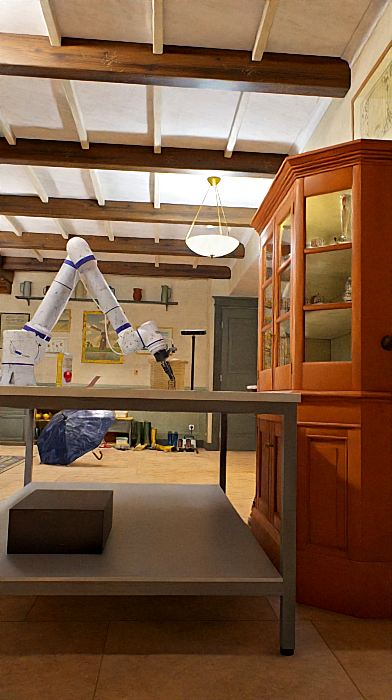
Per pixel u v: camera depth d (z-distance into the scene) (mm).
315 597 2135
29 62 3104
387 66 2659
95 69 3132
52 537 1941
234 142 4235
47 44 3122
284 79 3212
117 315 2910
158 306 8999
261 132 4186
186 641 1803
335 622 1990
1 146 4366
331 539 2145
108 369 8847
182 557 1935
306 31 3033
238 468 6315
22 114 4012
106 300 2912
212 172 4524
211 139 4320
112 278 8982
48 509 1949
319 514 2178
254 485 5098
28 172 4913
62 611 2026
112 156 4427
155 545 2082
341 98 3405
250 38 3103
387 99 2655
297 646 1788
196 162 4476
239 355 8527
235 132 4076
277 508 2556
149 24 3009
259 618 2007
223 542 2151
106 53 3143
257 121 4023
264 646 1781
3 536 2159
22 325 8793
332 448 2172
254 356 8544
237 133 4090
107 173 5032
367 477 2096
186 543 2122
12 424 8374
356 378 2137
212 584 1724
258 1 2815
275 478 2601
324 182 2287
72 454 6087
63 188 5427
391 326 2155
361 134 2989
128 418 8388
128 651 1722
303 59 3232
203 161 4481
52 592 1688
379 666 1669
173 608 2081
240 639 1828
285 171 2422
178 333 8984
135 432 8786
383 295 2164
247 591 1729
